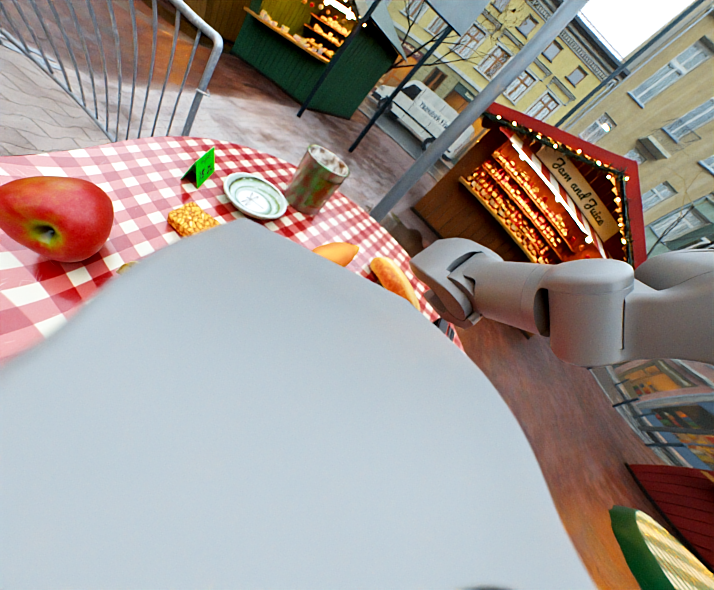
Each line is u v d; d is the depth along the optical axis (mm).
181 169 327
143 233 240
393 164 6045
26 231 138
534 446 2529
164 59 2716
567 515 2131
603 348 148
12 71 1341
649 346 133
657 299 125
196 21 774
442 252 342
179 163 331
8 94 1235
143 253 229
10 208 130
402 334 52
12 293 143
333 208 520
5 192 130
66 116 1360
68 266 173
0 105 1174
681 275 126
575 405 4524
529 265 223
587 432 4130
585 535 2114
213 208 324
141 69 2248
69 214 142
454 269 331
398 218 3909
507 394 2815
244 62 4723
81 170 223
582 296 151
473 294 280
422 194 5918
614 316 141
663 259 147
